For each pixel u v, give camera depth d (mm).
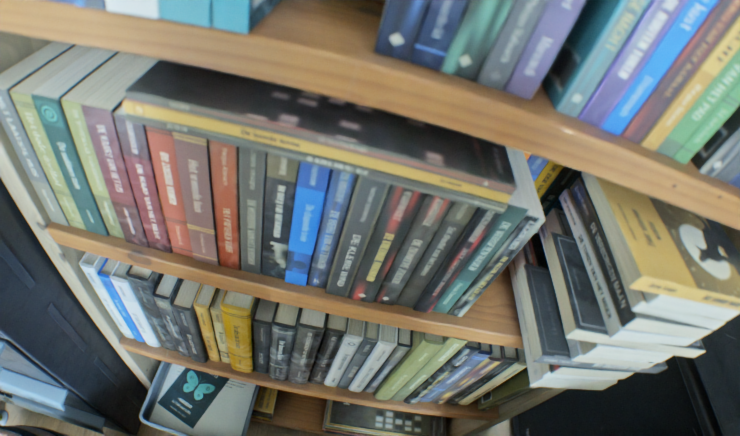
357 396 648
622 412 698
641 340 292
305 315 485
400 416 860
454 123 230
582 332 291
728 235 324
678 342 297
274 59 209
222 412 788
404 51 217
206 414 775
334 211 321
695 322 274
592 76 213
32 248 386
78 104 258
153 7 187
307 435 948
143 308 505
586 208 362
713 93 205
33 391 498
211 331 532
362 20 255
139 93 233
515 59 212
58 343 464
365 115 276
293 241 352
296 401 926
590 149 231
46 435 503
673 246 267
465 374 557
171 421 743
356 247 345
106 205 345
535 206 312
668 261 251
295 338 502
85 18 192
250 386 845
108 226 371
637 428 646
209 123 247
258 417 852
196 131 254
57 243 391
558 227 402
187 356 615
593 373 354
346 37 226
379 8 284
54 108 258
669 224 288
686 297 247
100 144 283
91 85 274
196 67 268
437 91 215
